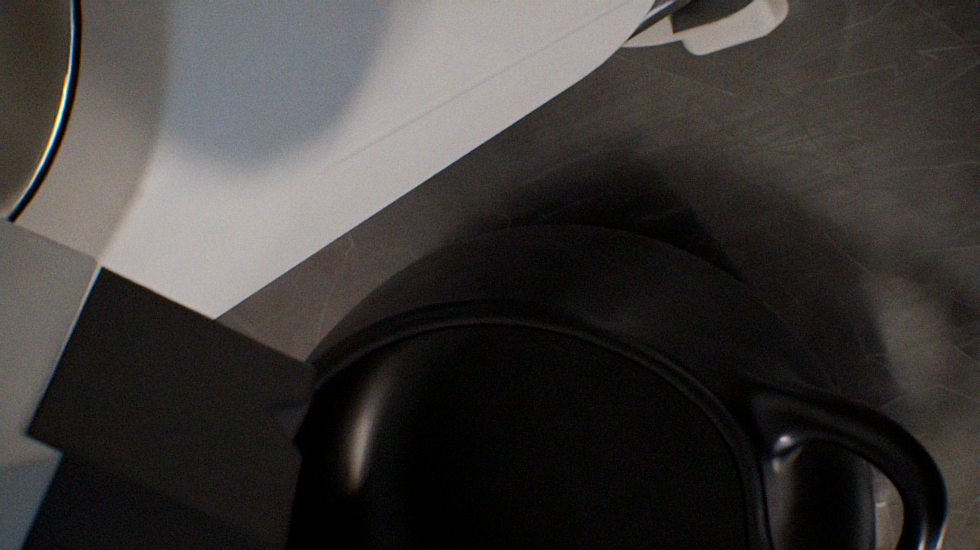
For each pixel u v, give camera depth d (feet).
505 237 1.083
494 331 1.172
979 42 1.074
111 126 0.358
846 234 1.123
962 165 1.094
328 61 0.384
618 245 1.065
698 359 0.983
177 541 0.217
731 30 1.057
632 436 1.165
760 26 1.052
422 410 1.199
